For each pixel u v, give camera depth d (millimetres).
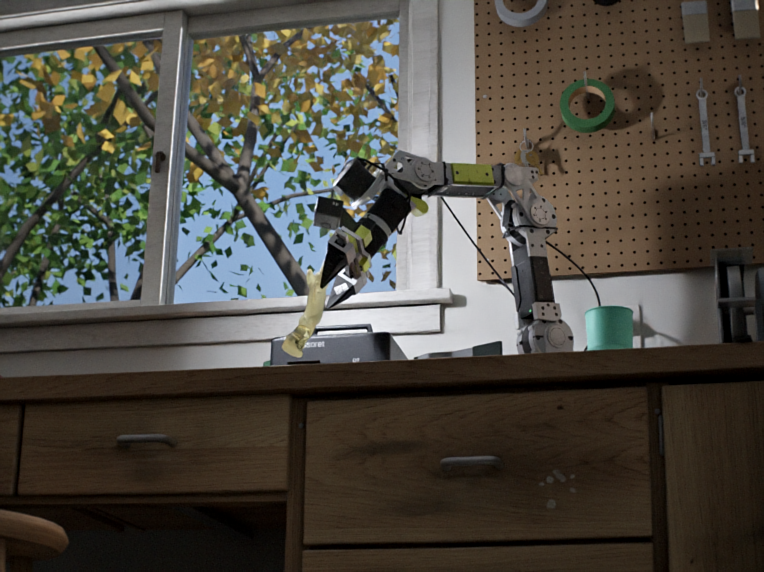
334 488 1970
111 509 2321
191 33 3153
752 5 2684
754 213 2591
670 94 2711
